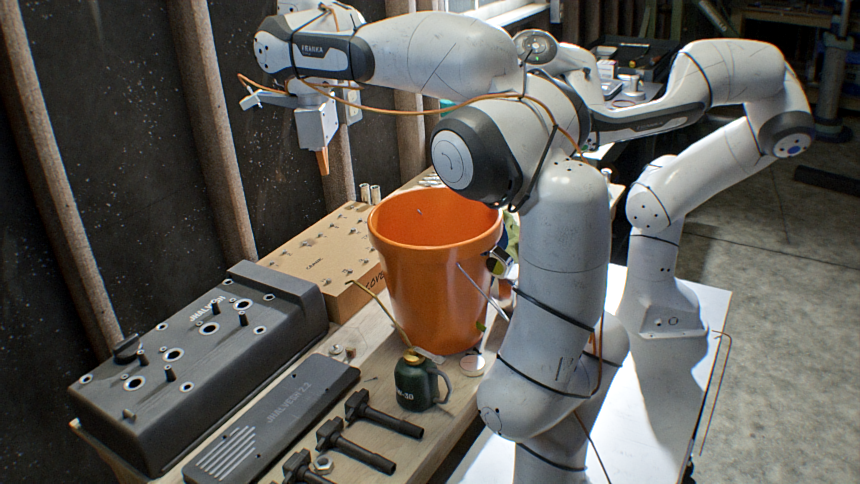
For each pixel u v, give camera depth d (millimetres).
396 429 1073
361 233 1565
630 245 1350
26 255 1089
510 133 659
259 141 1570
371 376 1203
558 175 666
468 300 1173
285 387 1159
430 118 2167
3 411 1088
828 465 1775
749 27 5555
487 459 1110
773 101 970
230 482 959
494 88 700
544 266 692
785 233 3101
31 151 1001
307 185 1766
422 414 1102
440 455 1118
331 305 1343
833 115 4248
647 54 3231
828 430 1904
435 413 1102
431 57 715
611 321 838
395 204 1280
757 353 2303
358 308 1401
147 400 1020
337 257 1466
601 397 828
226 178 1389
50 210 1061
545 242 679
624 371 1287
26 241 1084
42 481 1185
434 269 1110
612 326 832
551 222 667
